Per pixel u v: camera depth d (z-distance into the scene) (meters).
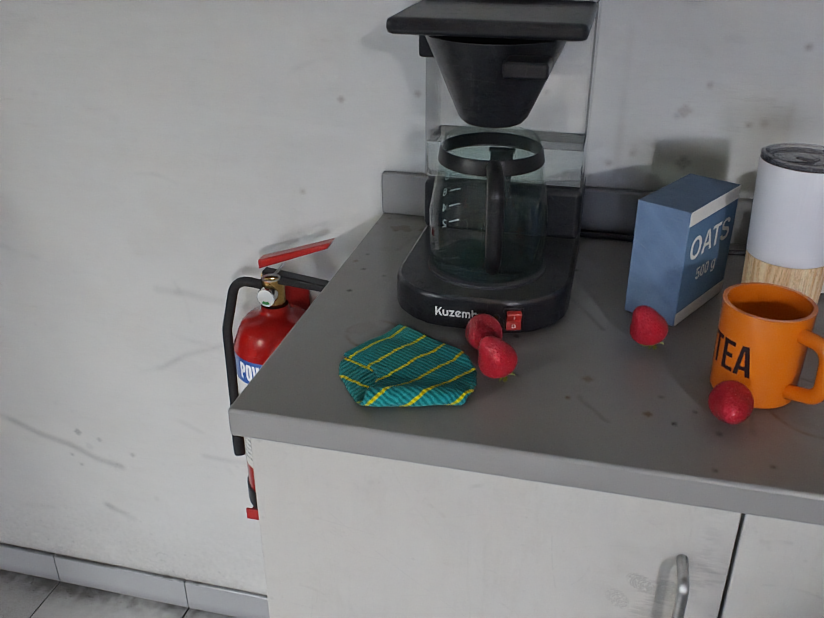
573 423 0.732
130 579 1.707
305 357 0.834
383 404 0.746
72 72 1.238
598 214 1.121
